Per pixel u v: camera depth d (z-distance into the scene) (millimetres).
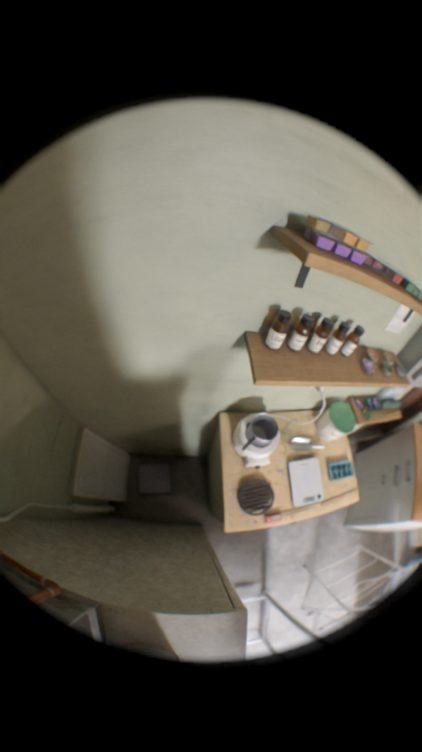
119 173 170
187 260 324
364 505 1061
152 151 146
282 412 845
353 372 428
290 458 724
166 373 614
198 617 130
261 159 160
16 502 385
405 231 184
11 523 266
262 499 614
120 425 988
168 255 313
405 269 261
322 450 745
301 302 397
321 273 330
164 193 214
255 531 1193
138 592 182
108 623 98
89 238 259
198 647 88
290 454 734
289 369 412
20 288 302
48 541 284
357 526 993
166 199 223
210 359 563
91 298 372
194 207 239
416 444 814
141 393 712
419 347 409
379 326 430
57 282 320
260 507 610
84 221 228
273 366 413
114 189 193
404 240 203
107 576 216
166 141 133
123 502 1252
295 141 118
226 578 265
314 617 600
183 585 231
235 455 725
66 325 425
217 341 505
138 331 466
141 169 171
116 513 1191
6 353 433
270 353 434
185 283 365
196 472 1454
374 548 940
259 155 154
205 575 285
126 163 157
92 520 801
